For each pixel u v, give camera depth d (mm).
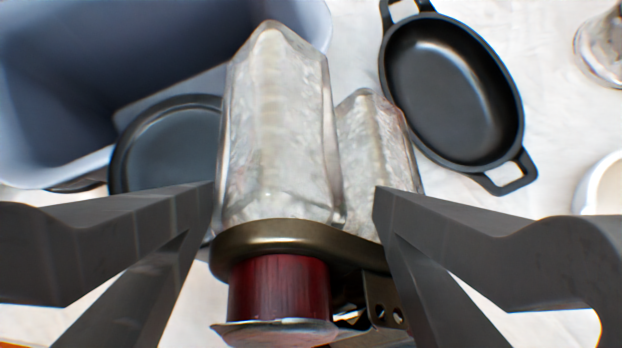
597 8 417
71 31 257
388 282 100
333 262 92
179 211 83
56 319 369
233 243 83
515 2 425
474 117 388
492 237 54
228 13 304
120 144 164
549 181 373
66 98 289
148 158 163
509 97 367
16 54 248
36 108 247
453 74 401
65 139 261
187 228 88
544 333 339
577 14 416
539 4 422
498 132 376
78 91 305
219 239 87
